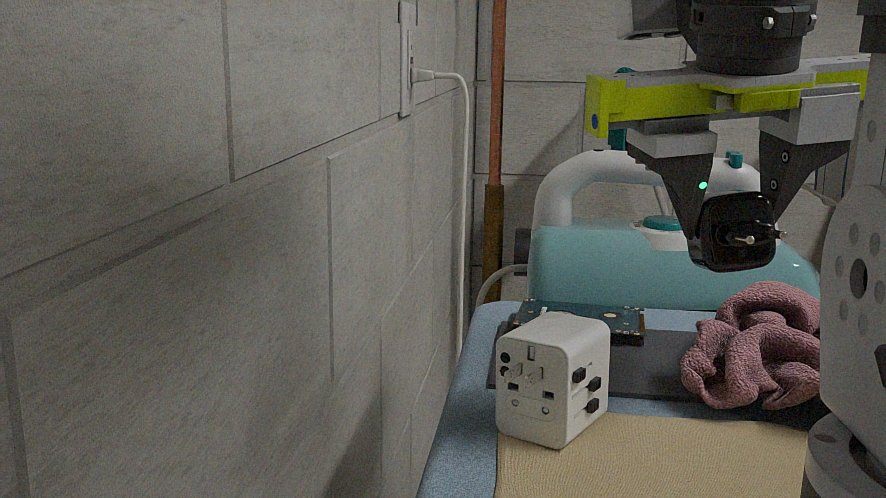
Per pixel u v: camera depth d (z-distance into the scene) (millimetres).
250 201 494
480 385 557
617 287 750
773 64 458
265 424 540
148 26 363
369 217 824
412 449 1178
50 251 299
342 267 725
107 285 338
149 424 380
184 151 404
